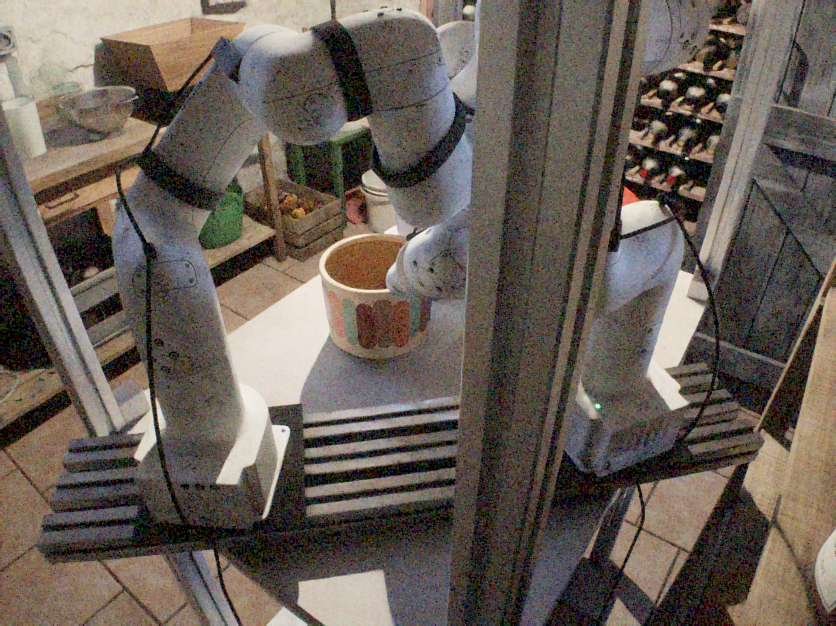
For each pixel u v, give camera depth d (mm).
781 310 1781
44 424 1937
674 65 457
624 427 595
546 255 193
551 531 633
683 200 2414
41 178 1568
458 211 568
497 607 331
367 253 908
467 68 564
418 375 836
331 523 621
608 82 158
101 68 2151
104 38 2035
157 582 1494
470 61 560
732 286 1840
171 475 540
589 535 628
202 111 524
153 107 2212
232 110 524
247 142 559
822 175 1523
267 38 459
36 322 620
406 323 819
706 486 1764
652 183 2194
